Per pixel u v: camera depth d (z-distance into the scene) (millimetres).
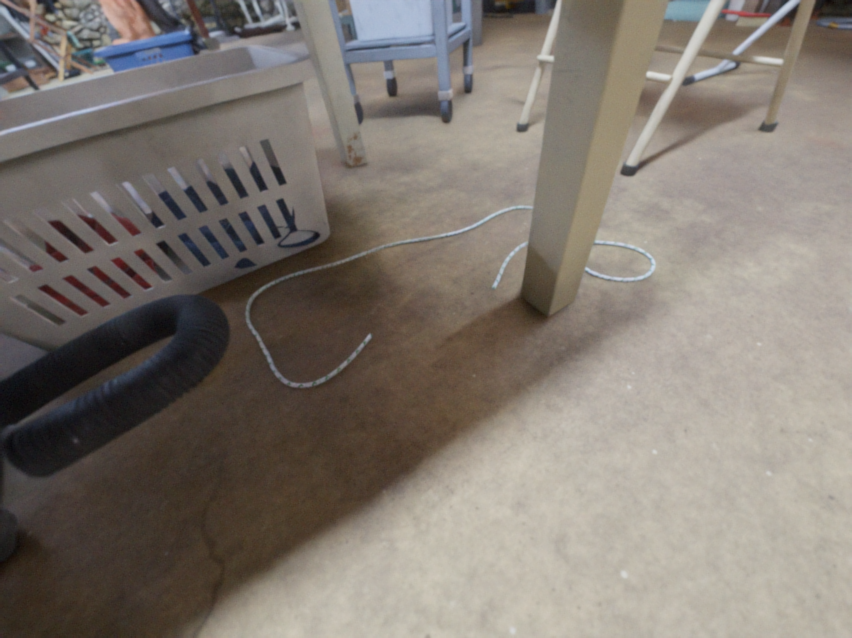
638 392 352
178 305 261
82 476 345
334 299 503
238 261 545
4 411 247
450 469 317
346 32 3655
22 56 4144
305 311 491
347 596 257
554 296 408
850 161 657
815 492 272
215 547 289
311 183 524
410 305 478
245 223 564
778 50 1395
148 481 335
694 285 453
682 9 2165
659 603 236
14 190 337
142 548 293
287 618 251
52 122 310
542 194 340
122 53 1429
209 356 232
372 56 946
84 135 328
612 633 228
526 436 332
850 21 1783
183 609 260
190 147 401
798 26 596
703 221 554
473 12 1936
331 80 709
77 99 552
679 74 570
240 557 282
